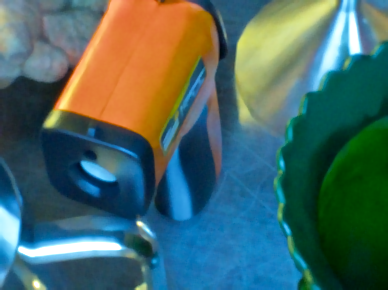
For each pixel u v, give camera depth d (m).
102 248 0.327
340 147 0.324
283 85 0.477
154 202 0.465
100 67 0.329
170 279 0.449
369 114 0.327
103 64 0.330
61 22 0.486
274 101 0.480
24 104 0.506
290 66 0.474
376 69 0.320
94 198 0.341
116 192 0.334
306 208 0.304
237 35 0.524
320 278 0.279
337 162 0.331
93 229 0.328
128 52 0.332
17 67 0.461
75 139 0.316
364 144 0.340
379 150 0.351
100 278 0.450
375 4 0.471
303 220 0.298
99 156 0.318
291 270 0.448
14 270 0.309
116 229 0.330
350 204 0.367
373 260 0.380
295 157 0.303
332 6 0.459
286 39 0.478
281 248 0.455
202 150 0.423
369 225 0.377
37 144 0.492
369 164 0.357
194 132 0.396
